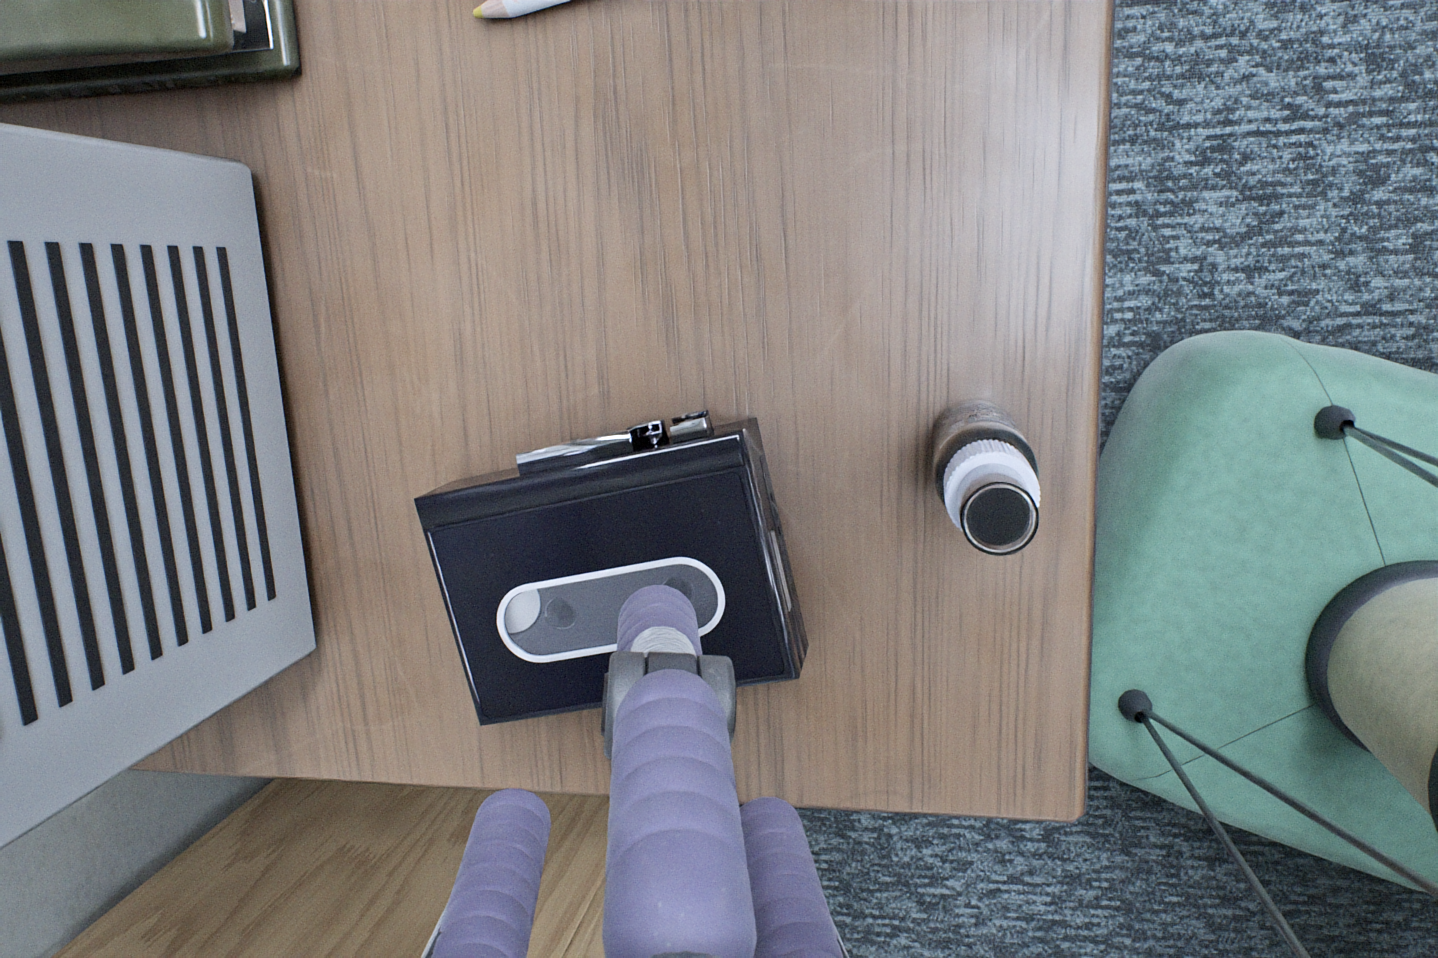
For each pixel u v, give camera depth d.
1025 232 0.310
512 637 0.352
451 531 0.332
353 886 0.866
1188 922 1.128
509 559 0.331
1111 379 1.018
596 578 0.341
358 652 0.385
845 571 0.343
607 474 0.318
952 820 1.153
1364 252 0.952
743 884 0.092
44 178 0.259
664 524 0.318
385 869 0.889
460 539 0.332
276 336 0.363
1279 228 0.961
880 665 0.348
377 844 0.930
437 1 0.327
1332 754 0.880
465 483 0.342
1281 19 0.923
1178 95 0.952
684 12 0.314
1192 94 0.949
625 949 0.085
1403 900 1.079
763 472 0.328
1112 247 0.991
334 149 0.344
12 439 0.249
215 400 0.322
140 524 0.291
